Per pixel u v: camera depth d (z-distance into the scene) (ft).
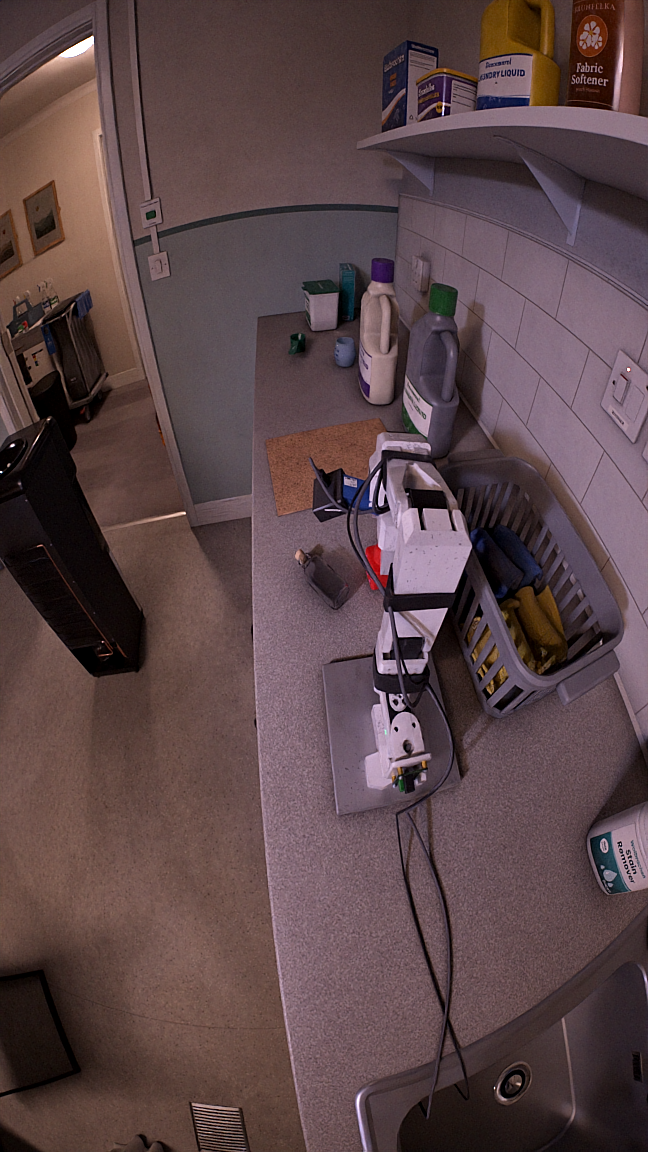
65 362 7.500
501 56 0.809
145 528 6.182
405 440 1.101
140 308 3.662
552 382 1.740
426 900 0.972
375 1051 0.650
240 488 5.932
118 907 2.713
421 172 2.558
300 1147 1.216
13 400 3.876
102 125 2.083
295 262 3.825
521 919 0.870
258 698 1.443
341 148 2.980
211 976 2.443
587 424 1.508
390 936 0.906
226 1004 2.270
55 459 2.890
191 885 3.031
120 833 3.247
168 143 2.538
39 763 3.534
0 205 4.817
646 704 1.162
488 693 1.414
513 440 2.256
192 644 4.843
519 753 1.257
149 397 9.273
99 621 3.630
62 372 7.730
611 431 1.338
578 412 1.564
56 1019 1.530
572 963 0.704
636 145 0.378
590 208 1.097
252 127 2.666
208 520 6.171
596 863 0.882
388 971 0.830
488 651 1.261
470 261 2.343
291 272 3.899
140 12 1.356
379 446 1.158
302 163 3.045
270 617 1.674
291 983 0.810
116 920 2.613
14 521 2.451
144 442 7.875
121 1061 1.535
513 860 1.011
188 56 1.924
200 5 1.533
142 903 2.808
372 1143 0.401
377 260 2.238
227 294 3.911
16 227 5.522
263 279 3.889
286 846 1.104
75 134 4.744
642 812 0.725
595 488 1.513
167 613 5.131
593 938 0.736
